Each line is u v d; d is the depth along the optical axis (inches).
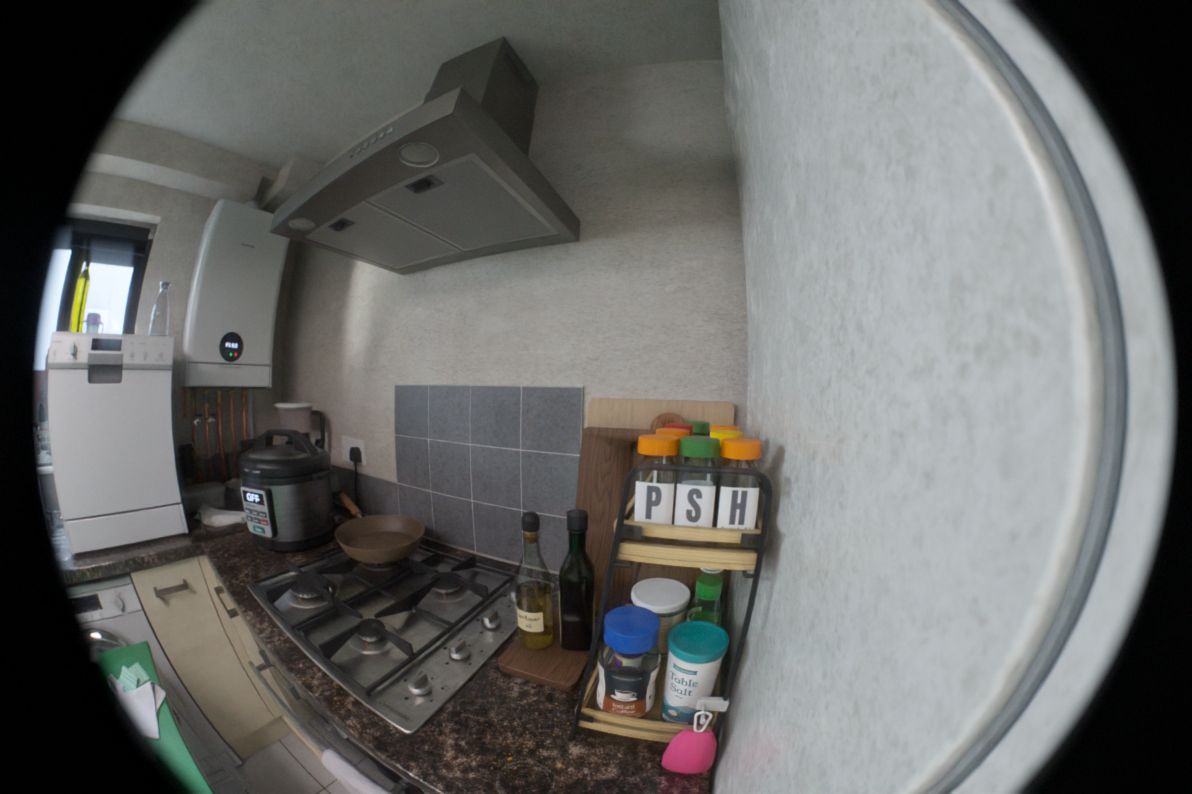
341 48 16.65
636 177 28.91
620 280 29.57
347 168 14.98
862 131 3.54
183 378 23.86
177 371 25.83
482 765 9.60
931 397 3.05
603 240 29.93
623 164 29.21
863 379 5.18
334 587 21.46
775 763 4.58
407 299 36.79
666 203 28.23
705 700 10.40
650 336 28.96
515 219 25.77
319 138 31.00
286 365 47.24
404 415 36.60
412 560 26.96
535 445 31.75
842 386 6.22
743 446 11.15
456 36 21.15
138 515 10.96
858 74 2.84
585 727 13.14
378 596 22.32
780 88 6.97
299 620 15.76
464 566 28.41
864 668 3.22
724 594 27.36
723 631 12.71
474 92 22.96
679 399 28.39
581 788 8.95
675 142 27.71
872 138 3.32
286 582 17.66
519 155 19.06
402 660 15.85
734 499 11.22
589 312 30.41
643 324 29.10
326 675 12.17
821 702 4.06
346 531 27.78
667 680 12.30
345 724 9.22
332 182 15.73
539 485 31.73
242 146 23.19
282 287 45.82
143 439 13.32
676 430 14.91
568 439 30.83
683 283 28.07
